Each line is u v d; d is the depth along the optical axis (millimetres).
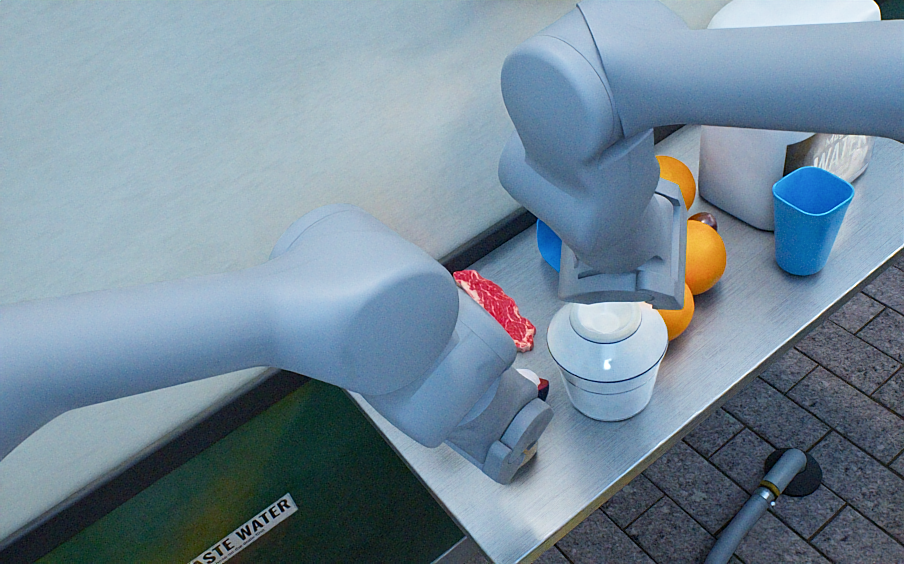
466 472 770
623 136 397
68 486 797
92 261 692
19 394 261
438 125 845
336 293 326
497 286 919
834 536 1288
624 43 362
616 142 419
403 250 345
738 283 874
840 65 281
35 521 786
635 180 430
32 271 665
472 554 1358
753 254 899
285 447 956
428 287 345
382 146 815
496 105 879
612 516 1377
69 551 840
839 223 817
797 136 824
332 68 736
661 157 922
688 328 844
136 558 902
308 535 1070
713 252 827
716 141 896
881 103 275
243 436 905
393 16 746
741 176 893
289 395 916
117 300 289
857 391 1461
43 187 636
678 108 346
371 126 794
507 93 405
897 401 1433
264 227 780
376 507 1130
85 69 610
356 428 1017
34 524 784
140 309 290
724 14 822
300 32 699
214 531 956
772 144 835
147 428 819
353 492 1081
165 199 703
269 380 869
